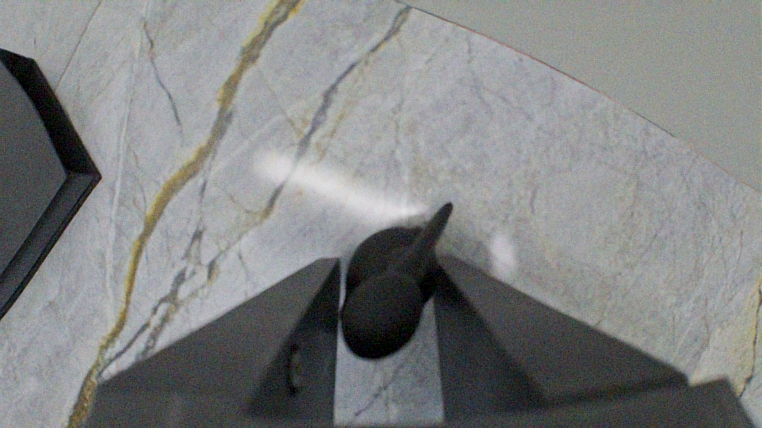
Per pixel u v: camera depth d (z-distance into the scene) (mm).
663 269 137
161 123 147
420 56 139
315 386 78
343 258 145
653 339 139
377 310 71
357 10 139
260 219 146
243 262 148
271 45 142
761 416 137
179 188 148
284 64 142
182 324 152
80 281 155
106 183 150
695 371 139
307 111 143
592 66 119
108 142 149
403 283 74
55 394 161
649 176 136
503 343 53
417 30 138
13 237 132
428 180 142
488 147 139
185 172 147
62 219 147
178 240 149
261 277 148
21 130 130
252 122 144
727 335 137
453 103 139
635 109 132
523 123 138
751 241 134
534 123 138
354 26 140
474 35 137
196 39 144
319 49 141
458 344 86
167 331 152
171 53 145
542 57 132
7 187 131
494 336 58
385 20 139
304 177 144
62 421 162
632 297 139
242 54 143
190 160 147
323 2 140
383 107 141
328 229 145
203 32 144
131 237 151
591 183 138
